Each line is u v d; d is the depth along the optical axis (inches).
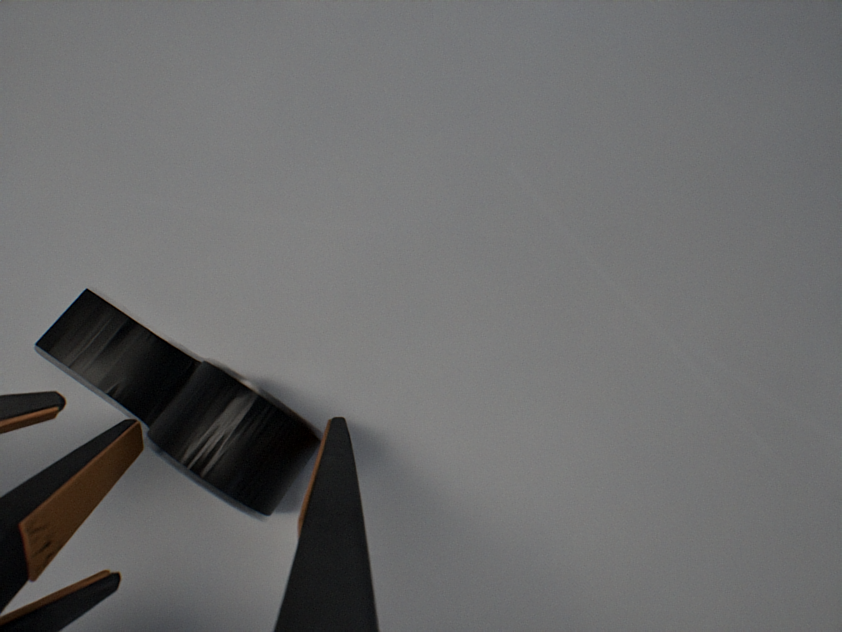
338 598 3.81
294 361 8.06
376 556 7.25
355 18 10.25
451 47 10.13
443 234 8.85
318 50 9.96
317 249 8.66
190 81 9.60
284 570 7.14
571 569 7.31
